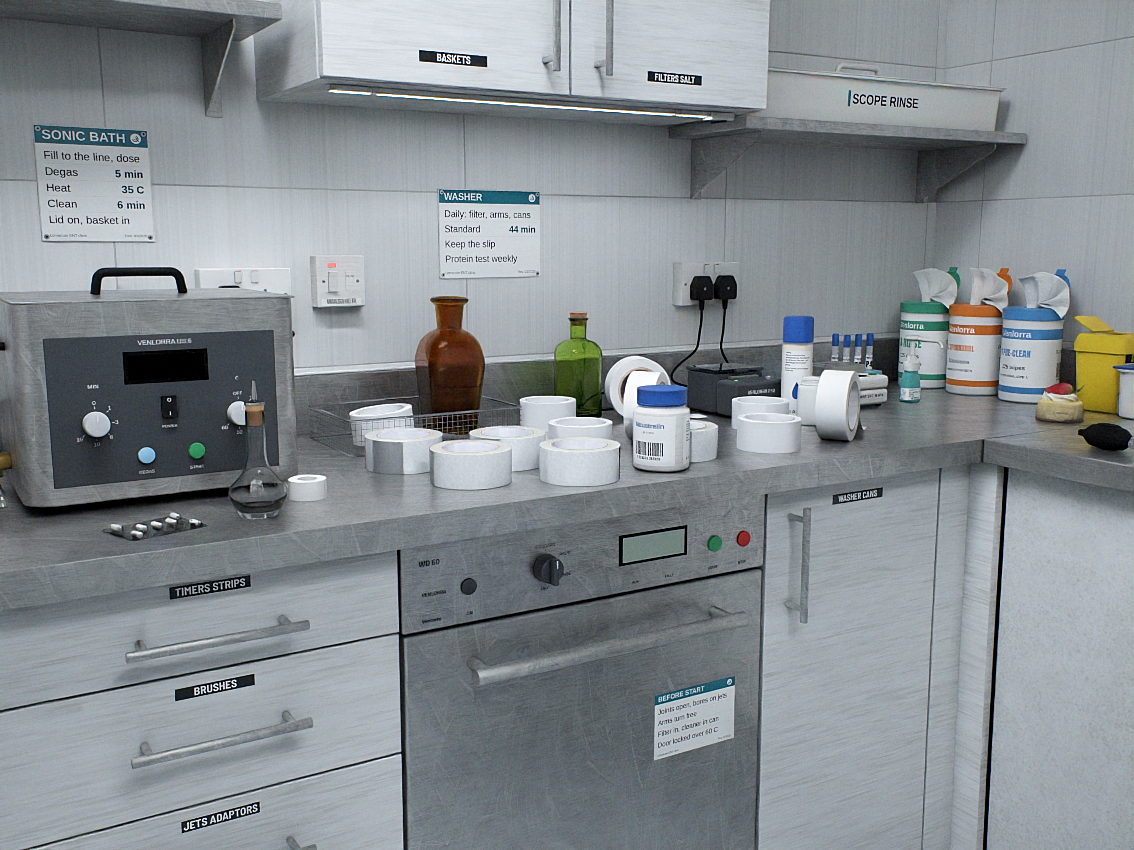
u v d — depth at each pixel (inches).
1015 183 97.14
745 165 92.49
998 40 97.52
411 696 56.70
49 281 67.09
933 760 78.44
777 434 68.75
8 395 54.94
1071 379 93.37
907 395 90.23
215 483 56.94
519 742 60.46
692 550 64.80
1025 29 95.23
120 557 46.99
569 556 60.46
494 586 58.30
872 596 73.06
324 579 53.42
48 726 48.01
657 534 63.27
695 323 92.12
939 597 76.44
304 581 52.92
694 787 67.39
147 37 68.01
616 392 80.85
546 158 82.94
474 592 57.74
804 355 80.51
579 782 62.91
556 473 60.06
